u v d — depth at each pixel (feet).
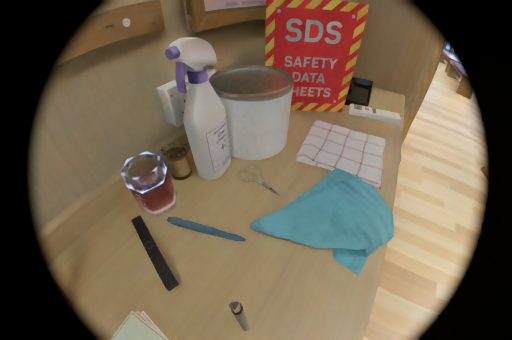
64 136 0.908
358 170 1.455
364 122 1.985
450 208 4.609
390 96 2.491
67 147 0.941
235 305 0.462
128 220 1.170
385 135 1.822
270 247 1.060
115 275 0.932
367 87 2.648
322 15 1.514
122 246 1.048
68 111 0.883
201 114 1.077
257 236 1.105
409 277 3.494
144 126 1.315
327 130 1.824
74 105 0.899
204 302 0.866
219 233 1.078
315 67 1.820
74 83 0.857
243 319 0.544
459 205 4.660
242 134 1.400
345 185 1.337
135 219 1.124
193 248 1.054
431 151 6.316
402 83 2.571
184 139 1.567
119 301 0.844
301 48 1.714
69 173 0.993
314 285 0.919
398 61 2.439
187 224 1.111
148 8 0.964
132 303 0.844
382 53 2.491
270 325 0.801
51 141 0.855
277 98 1.265
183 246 1.061
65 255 0.980
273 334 0.776
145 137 1.354
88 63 0.876
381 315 3.067
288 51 1.741
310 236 1.078
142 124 1.296
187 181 1.404
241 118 1.312
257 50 2.062
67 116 0.888
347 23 1.534
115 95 1.070
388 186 1.364
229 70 1.586
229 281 0.936
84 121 0.975
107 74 0.985
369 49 2.551
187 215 1.203
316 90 1.975
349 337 0.753
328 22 1.546
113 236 1.089
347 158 1.558
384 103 2.326
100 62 0.927
